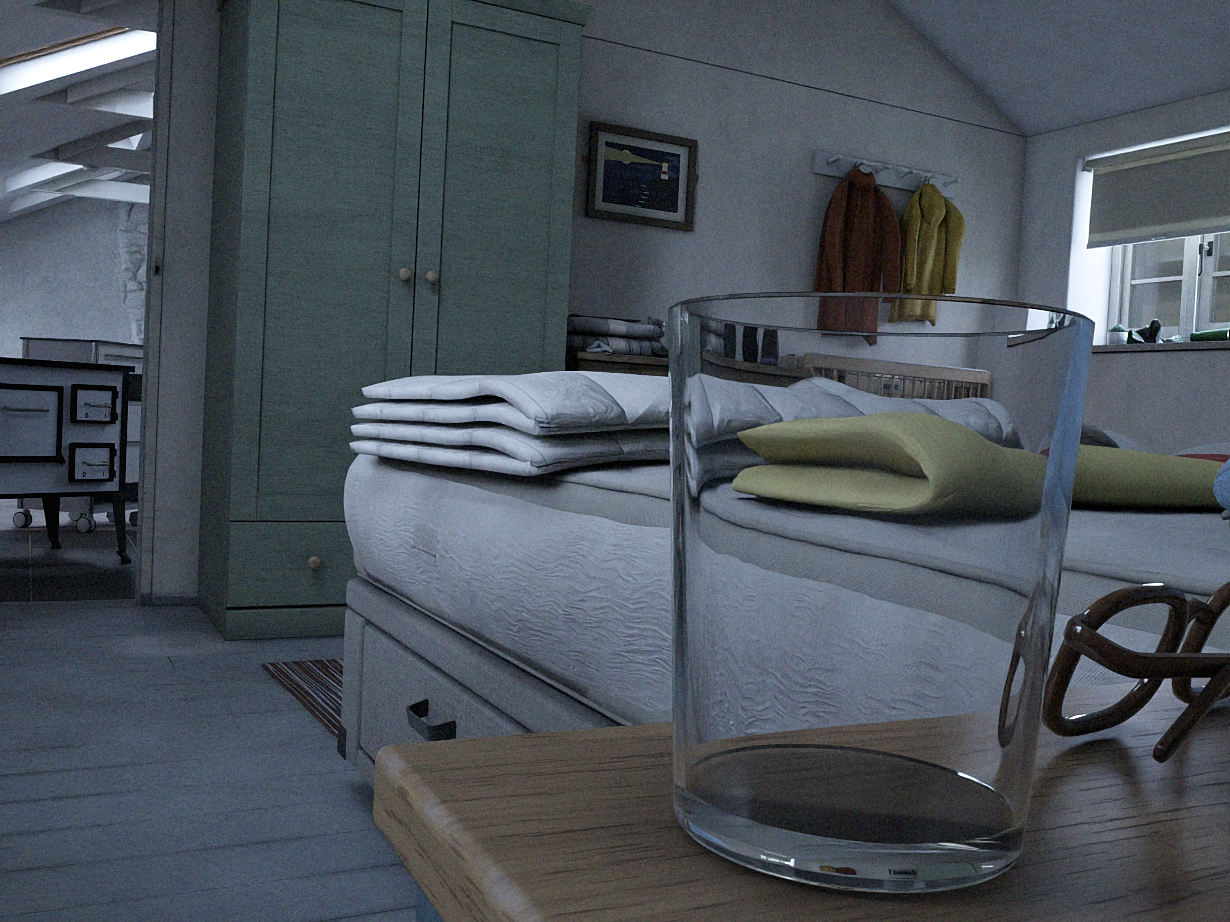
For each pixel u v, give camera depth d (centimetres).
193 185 344.5
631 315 417.3
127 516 587.9
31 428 393.1
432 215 323.1
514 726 126.1
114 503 422.7
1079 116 475.0
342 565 317.0
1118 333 473.6
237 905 144.9
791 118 445.2
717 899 17.8
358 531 173.7
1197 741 28.7
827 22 450.6
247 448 303.1
